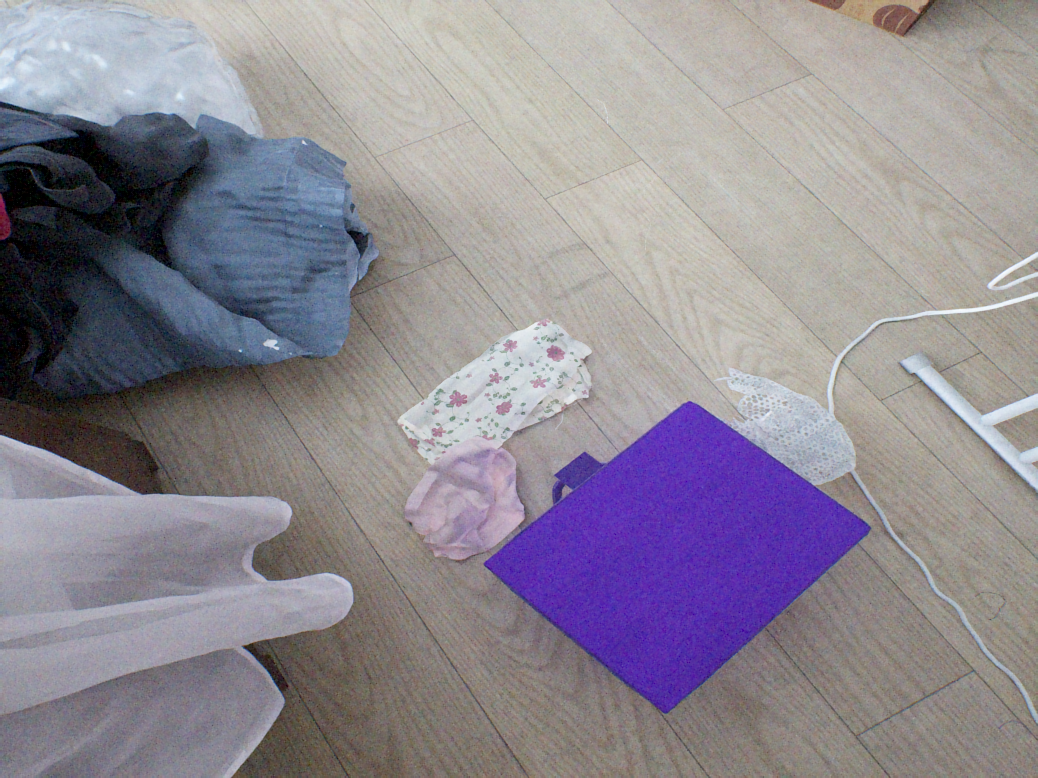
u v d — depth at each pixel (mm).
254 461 1112
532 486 1098
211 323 944
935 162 1302
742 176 1293
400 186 1287
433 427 1106
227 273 1014
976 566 1055
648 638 802
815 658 1012
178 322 951
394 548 1066
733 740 976
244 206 992
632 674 789
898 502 1088
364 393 1151
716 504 854
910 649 1016
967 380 1156
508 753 971
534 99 1354
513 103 1351
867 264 1230
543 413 1133
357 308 1203
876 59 1385
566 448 1118
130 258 945
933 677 1003
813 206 1270
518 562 831
